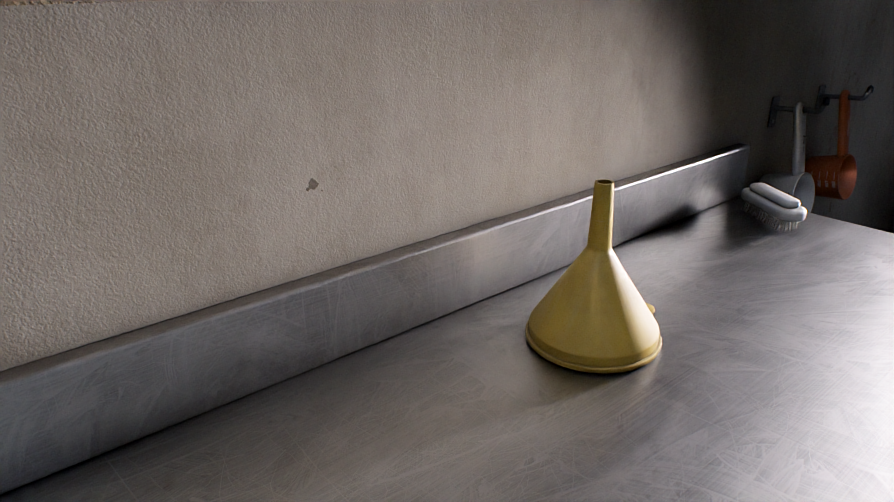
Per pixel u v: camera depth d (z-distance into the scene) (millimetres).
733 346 564
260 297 492
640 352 529
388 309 572
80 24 375
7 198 378
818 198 1216
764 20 886
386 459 436
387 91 526
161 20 403
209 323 464
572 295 540
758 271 708
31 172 382
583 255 546
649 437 453
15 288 394
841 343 566
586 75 679
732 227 835
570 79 665
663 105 788
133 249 433
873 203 1445
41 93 373
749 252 758
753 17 864
